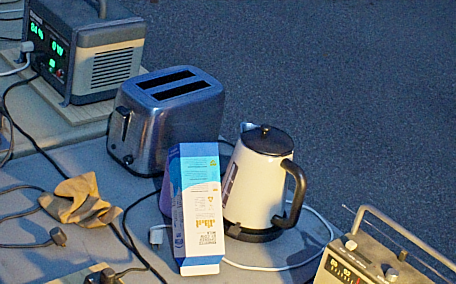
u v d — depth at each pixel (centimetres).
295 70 423.8
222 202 170.7
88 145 189.5
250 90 393.1
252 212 167.6
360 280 140.6
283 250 170.4
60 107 198.9
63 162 181.4
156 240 160.3
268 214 168.7
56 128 193.0
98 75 198.7
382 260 142.9
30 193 169.0
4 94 200.2
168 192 168.5
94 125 197.7
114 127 182.5
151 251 161.2
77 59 193.0
